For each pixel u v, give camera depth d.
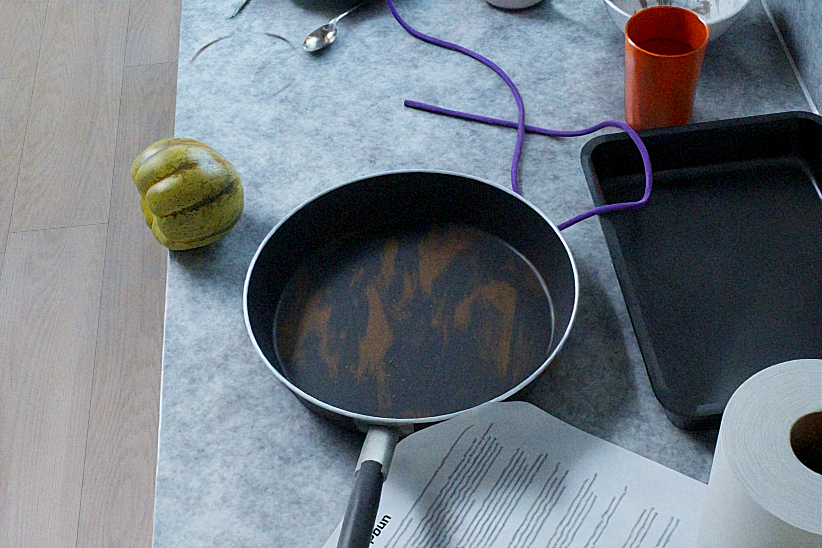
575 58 1.234
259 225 1.103
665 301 1.018
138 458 2.044
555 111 1.183
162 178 1.028
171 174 1.028
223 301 1.046
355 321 1.017
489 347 0.992
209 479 0.929
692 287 1.026
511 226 1.056
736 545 0.669
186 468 0.937
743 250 1.051
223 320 1.032
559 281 1.009
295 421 0.960
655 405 0.953
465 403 0.957
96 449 2.060
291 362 0.993
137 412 2.106
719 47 1.234
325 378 0.980
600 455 0.925
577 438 0.936
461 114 1.180
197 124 1.197
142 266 2.330
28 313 2.267
